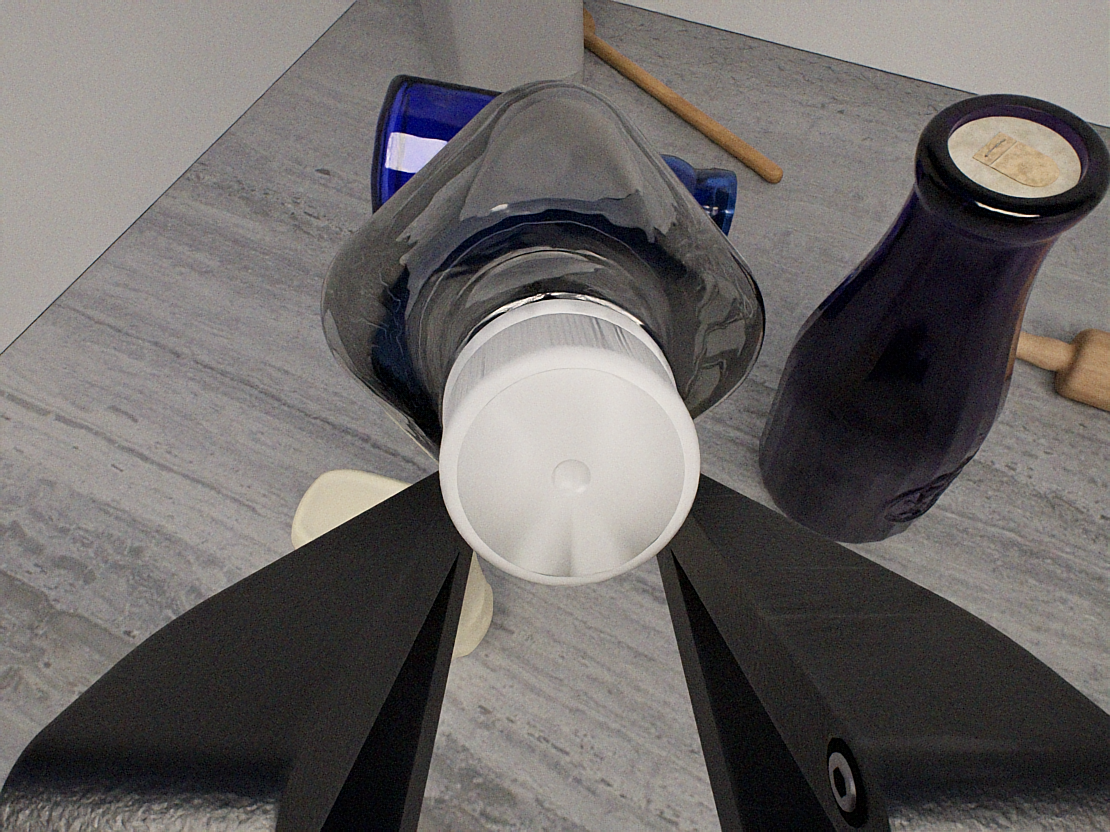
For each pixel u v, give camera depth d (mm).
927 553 451
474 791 406
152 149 609
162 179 627
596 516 94
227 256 596
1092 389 466
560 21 584
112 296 584
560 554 95
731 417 502
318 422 520
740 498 106
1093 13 550
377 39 713
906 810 55
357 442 510
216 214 619
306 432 517
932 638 72
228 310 571
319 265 586
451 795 405
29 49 503
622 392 89
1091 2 545
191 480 505
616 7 714
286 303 571
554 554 95
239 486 500
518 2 558
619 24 702
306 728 61
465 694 429
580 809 398
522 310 105
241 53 649
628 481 93
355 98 676
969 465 476
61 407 538
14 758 428
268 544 480
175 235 610
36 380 551
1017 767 57
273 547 478
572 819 396
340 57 704
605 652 435
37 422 534
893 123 620
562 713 421
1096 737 59
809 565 87
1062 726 60
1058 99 603
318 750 63
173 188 636
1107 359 460
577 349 88
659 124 637
